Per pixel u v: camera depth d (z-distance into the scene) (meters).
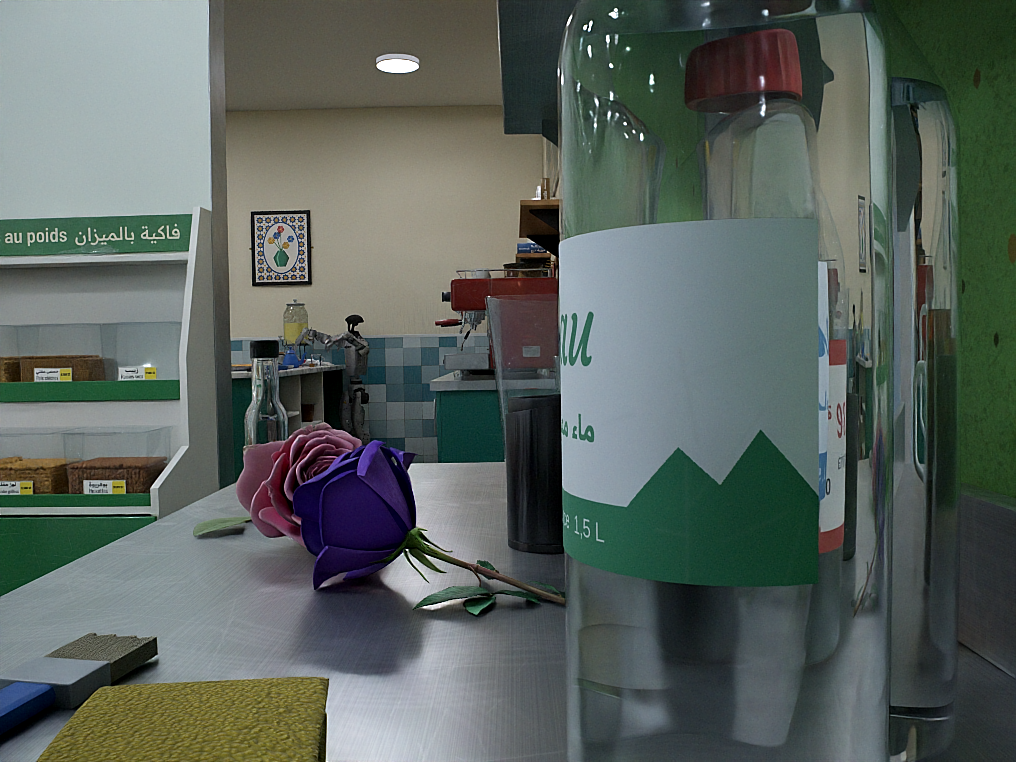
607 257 0.225
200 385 2.782
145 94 2.888
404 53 6.038
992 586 0.425
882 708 0.230
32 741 0.359
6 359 2.746
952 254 0.322
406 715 0.385
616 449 0.226
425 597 0.553
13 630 0.506
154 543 0.741
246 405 5.296
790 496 0.211
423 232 7.427
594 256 0.229
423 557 0.604
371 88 6.841
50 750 0.284
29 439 2.686
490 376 4.335
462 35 5.708
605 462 0.229
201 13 2.876
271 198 7.421
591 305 0.231
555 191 5.302
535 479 0.683
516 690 0.411
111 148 2.895
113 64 2.884
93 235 2.882
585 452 0.236
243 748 0.289
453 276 7.440
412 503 0.609
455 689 0.414
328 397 7.417
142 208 2.903
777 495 0.211
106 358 2.814
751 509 0.211
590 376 0.233
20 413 2.683
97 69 2.885
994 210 0.462
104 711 0.316
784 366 0.210
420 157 7.401
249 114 7.393
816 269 0.210
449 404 3.846
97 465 2.463
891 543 0.235
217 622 0.521
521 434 0.688
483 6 5.221
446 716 0.383
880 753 0.230
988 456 0.473
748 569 0.212
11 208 2.905
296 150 7.404
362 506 0.578
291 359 6.335
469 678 0.428
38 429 2.560
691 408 0.214
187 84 2.886
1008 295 0.450
